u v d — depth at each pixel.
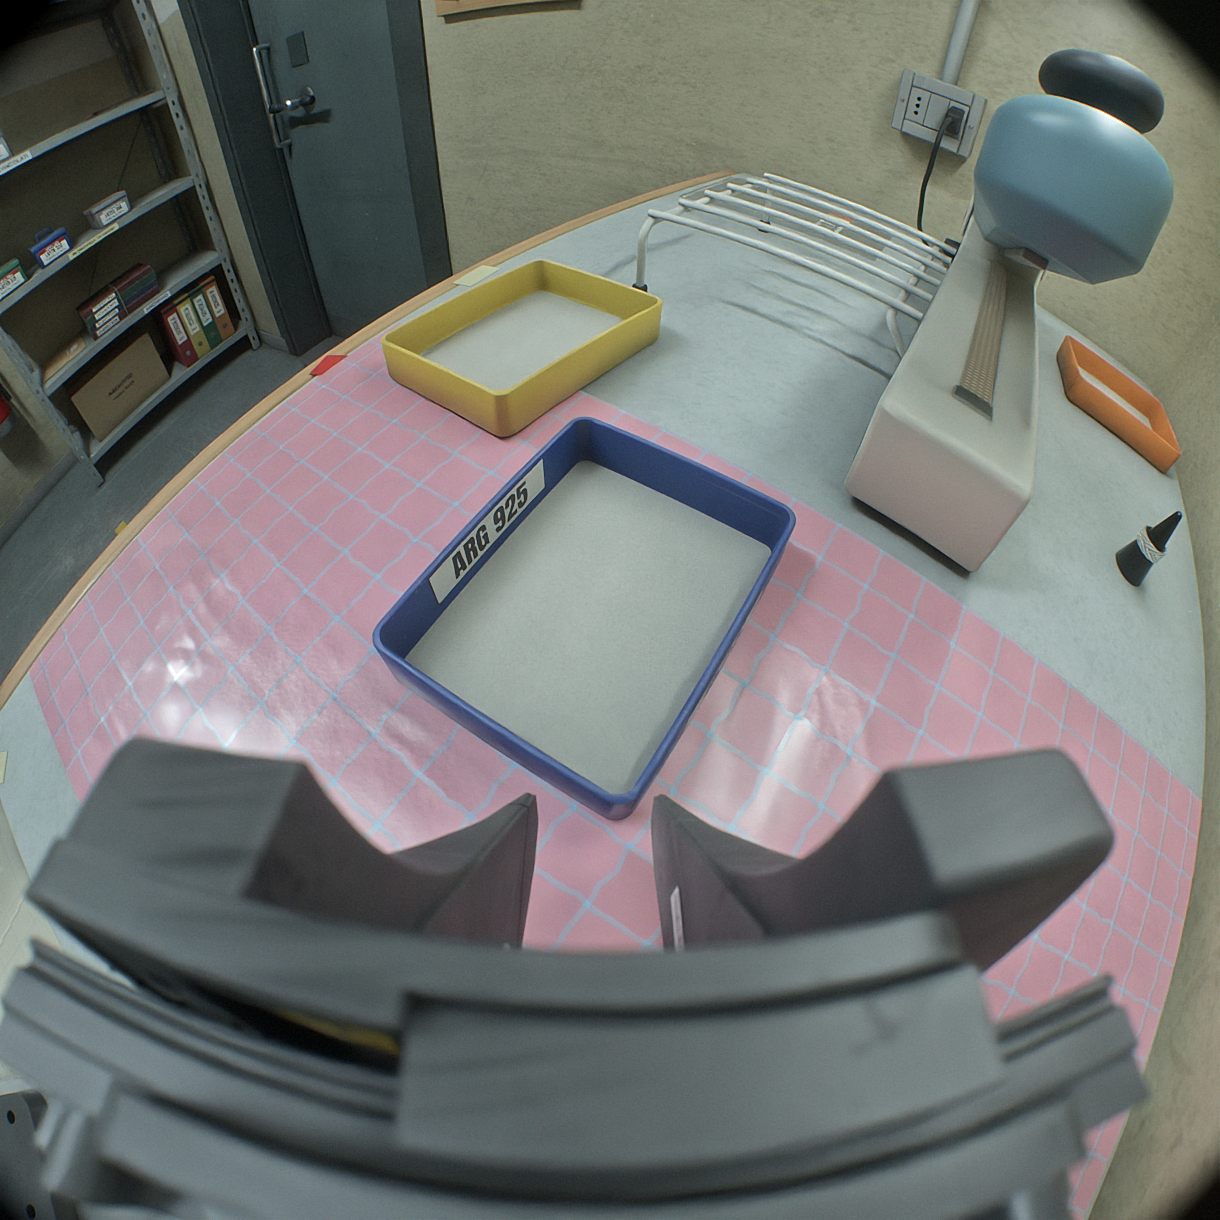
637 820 0.192
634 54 0.491
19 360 0.982
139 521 0.263
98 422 1.441
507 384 0.293
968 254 0.333
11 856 0.159
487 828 0.099
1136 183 0.078
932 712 0.210
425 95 0.682
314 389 0.310
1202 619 0.249
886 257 0.294
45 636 0.223
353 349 0.334
